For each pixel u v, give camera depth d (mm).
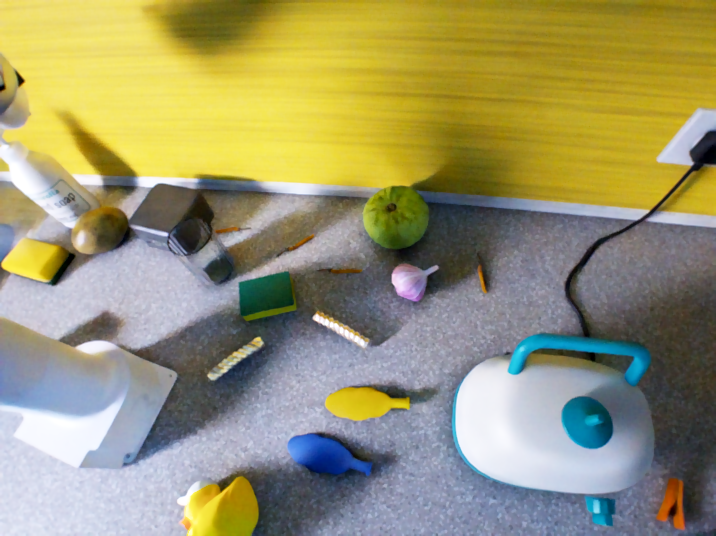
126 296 572
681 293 522
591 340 332
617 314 513
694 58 364
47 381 339
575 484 342
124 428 428
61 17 412
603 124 451
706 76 378
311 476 437
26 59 469
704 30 340
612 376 355
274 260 588
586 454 323
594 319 511
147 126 557
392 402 461
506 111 458
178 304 560
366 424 463
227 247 606
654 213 571
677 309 511
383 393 472
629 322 506
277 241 605
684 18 334
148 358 520
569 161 513
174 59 449
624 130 454
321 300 550
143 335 538
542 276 548
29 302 577
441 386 481
